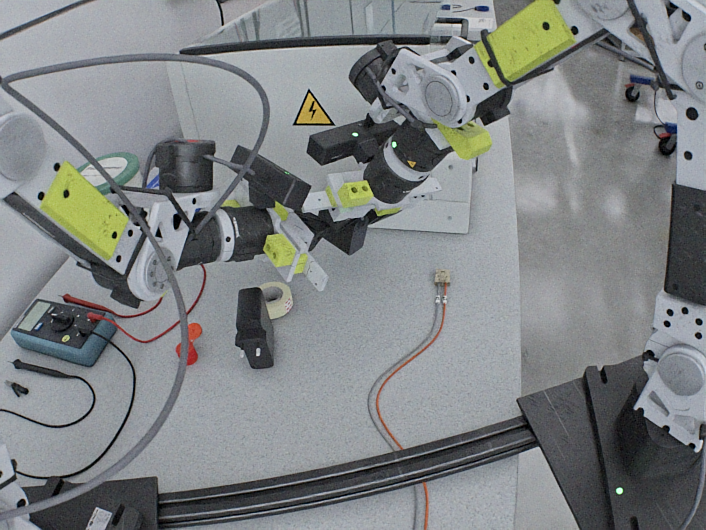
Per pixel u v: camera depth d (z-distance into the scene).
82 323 0.635
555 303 1.847
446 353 0.600
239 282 0.737
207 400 0.570
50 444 0.517
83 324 0.633
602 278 1.927
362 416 0.540
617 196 2.389
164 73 1.111
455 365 0.585
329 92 0.680
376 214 0.641
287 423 0.539
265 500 0.435
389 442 0.508
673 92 0.252
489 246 0.755
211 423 0.544
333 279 0.725
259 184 0.531
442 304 0.667
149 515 0.414
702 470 0.303
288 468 0.494
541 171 2.626
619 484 0.389
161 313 0.696
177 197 0.439
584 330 1.723
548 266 2.017
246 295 0.584
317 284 0.541
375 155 0.526
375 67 0.492
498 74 0.352
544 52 0.312
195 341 0.648
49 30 0.727
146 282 0.407
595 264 1.998
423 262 0.739
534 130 3.035
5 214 0.697
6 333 0.709
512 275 0.699
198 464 0.501
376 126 0.595
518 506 1.239
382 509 0.450
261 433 0.530
